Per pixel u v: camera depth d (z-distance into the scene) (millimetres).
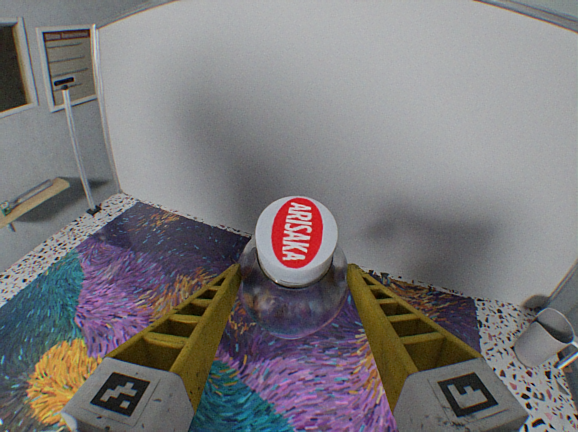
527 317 597
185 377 58
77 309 571
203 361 74
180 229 930
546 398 371
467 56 419
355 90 570
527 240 547
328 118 632
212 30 603
